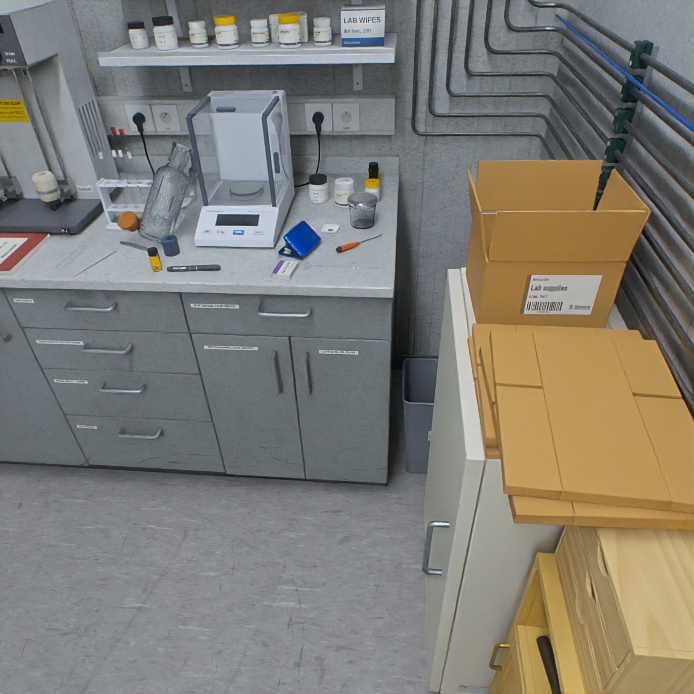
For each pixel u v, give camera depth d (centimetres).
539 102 173.9
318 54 143.3
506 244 93.9
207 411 172.1
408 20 163.3
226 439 179.6
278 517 188.7
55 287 143.5
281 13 165.3
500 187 109.7
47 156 165.7
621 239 91.9
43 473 206.8
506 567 99.2
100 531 186.6
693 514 65.8
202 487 199.6
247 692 146.7
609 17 126.1
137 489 199.8
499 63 168.1
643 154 105.8
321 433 173.5
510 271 98.0
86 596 168.8
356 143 187.3
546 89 171.3
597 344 88.1
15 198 175.5
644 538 68.2
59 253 152.9
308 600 165.8
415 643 155.2
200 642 157.2
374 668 150.4
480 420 87.0
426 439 188.0
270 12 165.4
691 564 65.4
